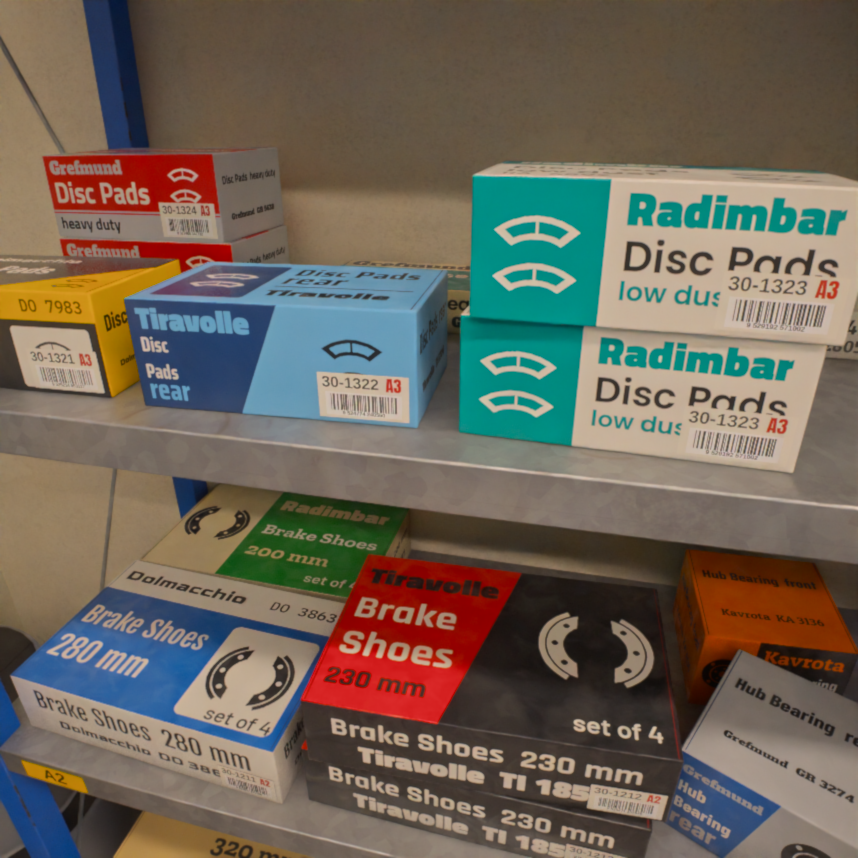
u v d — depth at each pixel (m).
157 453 0.413
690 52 0.615
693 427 0.354
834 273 0.300
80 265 0.495
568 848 0.528
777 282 0.308
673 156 0.658
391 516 0.894
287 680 0.634
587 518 0.359
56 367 0.447
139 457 0.418
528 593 0.638
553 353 0.359
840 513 0.323
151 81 0.751
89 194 0.590
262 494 0.946
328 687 0.533
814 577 0.729
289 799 0.599
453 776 0.525
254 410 0.420
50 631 1.271
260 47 0.707
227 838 0.793
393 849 0.556
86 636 0.686
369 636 0.586
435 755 0.518
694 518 0.344
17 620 1.273
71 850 0.758
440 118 0.696
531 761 0.498
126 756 0.638
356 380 0.396
